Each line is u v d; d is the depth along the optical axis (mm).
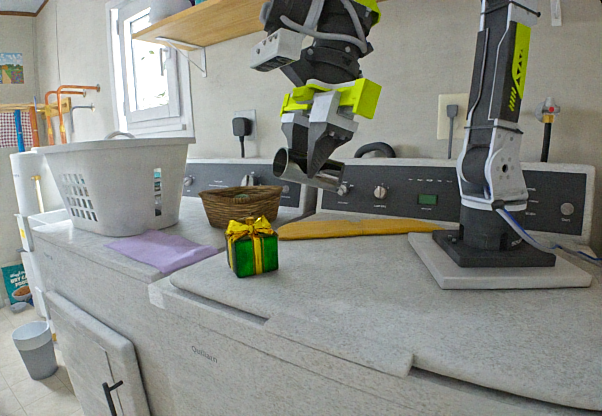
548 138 694
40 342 1464
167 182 835
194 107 1380
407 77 892
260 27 1080
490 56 423
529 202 676
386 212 851
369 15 342
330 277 460
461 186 489
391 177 848
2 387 1391
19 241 2315
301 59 341
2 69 2046
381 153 982
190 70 1347
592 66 644
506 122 415
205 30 1076
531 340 291
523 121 760
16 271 2222
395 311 363
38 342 1456
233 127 1228
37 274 1667
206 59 1285
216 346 454
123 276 616
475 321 333
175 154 833
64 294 859
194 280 466
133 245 713
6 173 2189
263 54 330
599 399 209
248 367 425
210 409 506
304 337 329
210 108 1329
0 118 2028
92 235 813
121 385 678
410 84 892
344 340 320
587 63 649
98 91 1791
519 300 369
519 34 386
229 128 1296
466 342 299
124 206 762
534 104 737
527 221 676
